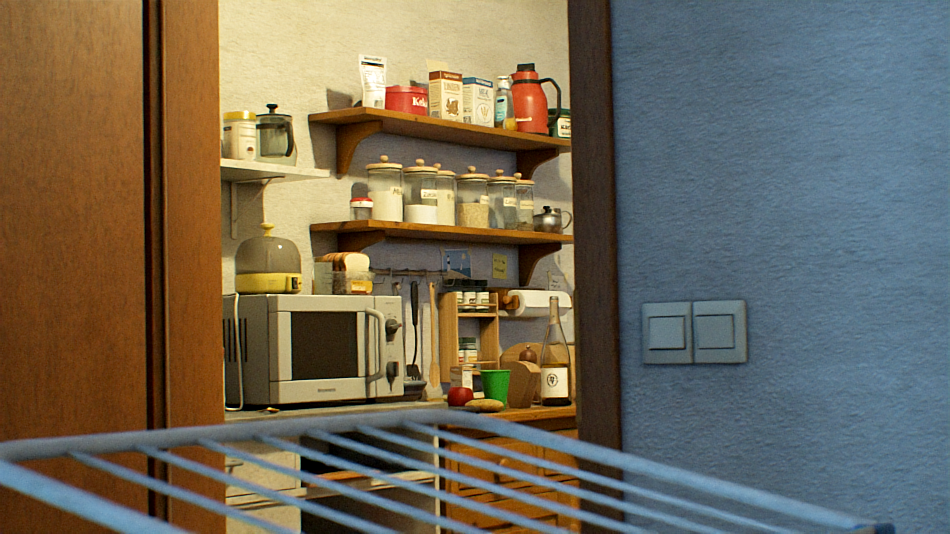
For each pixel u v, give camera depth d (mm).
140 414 2570
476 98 4455
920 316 1859
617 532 2082
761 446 1977
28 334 2392
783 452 1959
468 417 1237
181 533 769
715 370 2018
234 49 3879
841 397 1916
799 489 1945
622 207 2107
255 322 3455
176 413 2641
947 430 1836
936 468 1843
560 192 5076
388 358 3718
